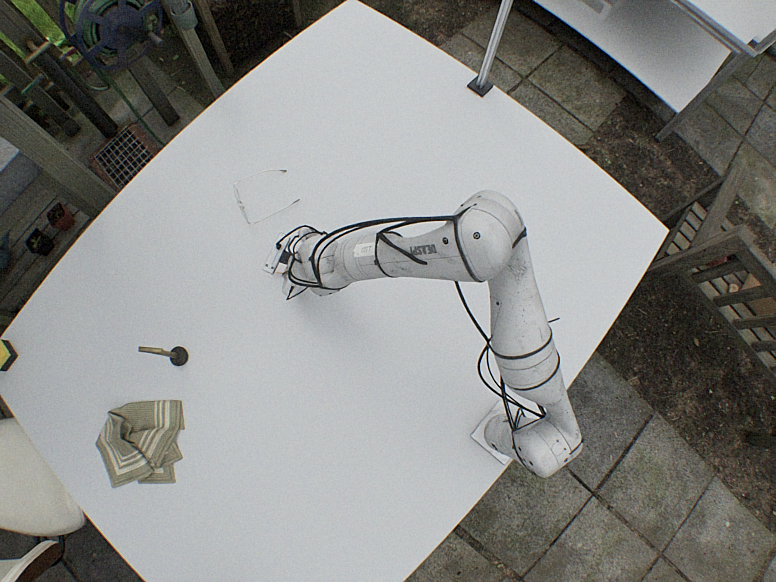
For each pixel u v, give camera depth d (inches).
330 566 36.49
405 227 43.94
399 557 36.80
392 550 36.95
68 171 41.99
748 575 59.74
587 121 79.48
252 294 42.18
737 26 50.96
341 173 45.21
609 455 65.30
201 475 38.16
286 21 81.21
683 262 48.25
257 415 39.60
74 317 41.31
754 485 63.57
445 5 86.19
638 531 62.28
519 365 23.04
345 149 45.87
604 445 65.69
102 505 36.96
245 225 43.78
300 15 80.86
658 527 62.20
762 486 63.49
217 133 46.28
